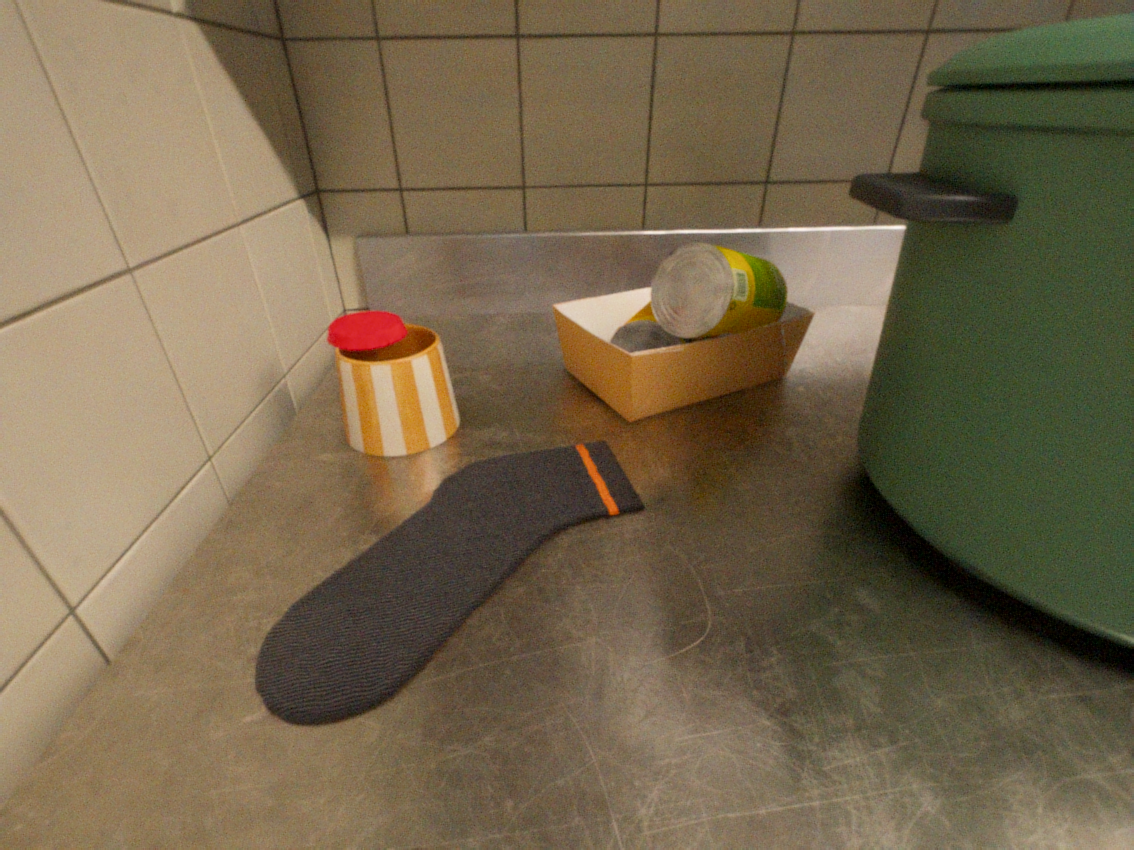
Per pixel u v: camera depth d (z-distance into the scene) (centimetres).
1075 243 21.3
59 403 29.6
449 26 57.1
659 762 23.0
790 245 68.2
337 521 36.4
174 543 38.4
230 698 25.7
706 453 42.8
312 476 40.8
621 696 25.5
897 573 31.8
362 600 30.3
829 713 24.7
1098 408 22.3
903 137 64.1
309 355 61.6
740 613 29.5
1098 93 19.2
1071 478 23.9
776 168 65.4
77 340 30.9
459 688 26.0
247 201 49.3
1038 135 21.7
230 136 46.9
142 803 21.9
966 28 58.8
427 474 40.9
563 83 60.2
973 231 25.2
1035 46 21.6
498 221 67.6
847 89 61.4
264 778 22.6
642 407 46.6
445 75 59.4
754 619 29.2
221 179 45.4
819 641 28.0
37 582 28.1
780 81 60.8
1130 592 24.1
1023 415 24.7
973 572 30.0
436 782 22.4
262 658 27.2
